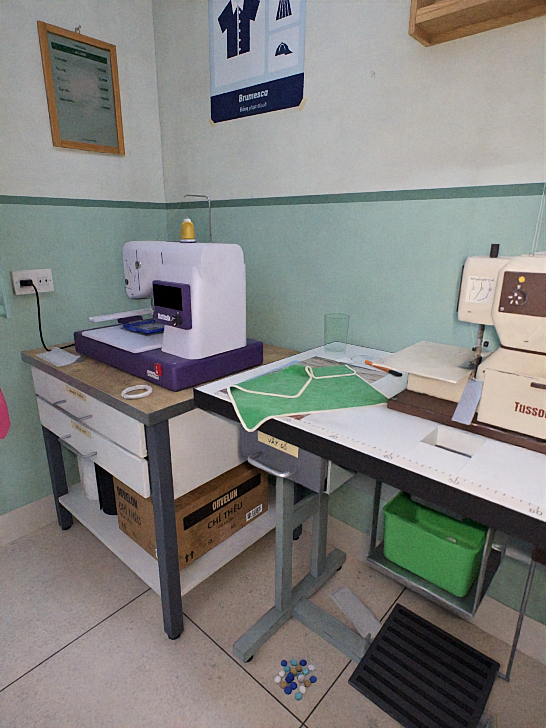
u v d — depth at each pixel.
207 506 1.269
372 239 1.195
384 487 1.139
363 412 0.821
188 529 1.231
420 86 1.027
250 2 1.284
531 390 0.663
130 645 1.187
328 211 1.267
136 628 1.237
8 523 1.553
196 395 0.937
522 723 1.003
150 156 1.672
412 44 1.018
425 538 0.703
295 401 0.862
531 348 0.673
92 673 1.112
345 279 1.280
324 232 1.292
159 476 1.035
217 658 1.152
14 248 1.390
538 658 1.144
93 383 1.141
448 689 0.976
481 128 0.963
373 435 0.730
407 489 0.634
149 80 1.607
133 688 1.077
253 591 1.364
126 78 1.543
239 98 1.391
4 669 1.122
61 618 1.268
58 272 1.506
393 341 1.221
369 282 1.230
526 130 0.909
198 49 1.462
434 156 1.041
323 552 1.343
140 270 1.237
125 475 1.117
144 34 1.558
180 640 1.202
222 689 1.075
